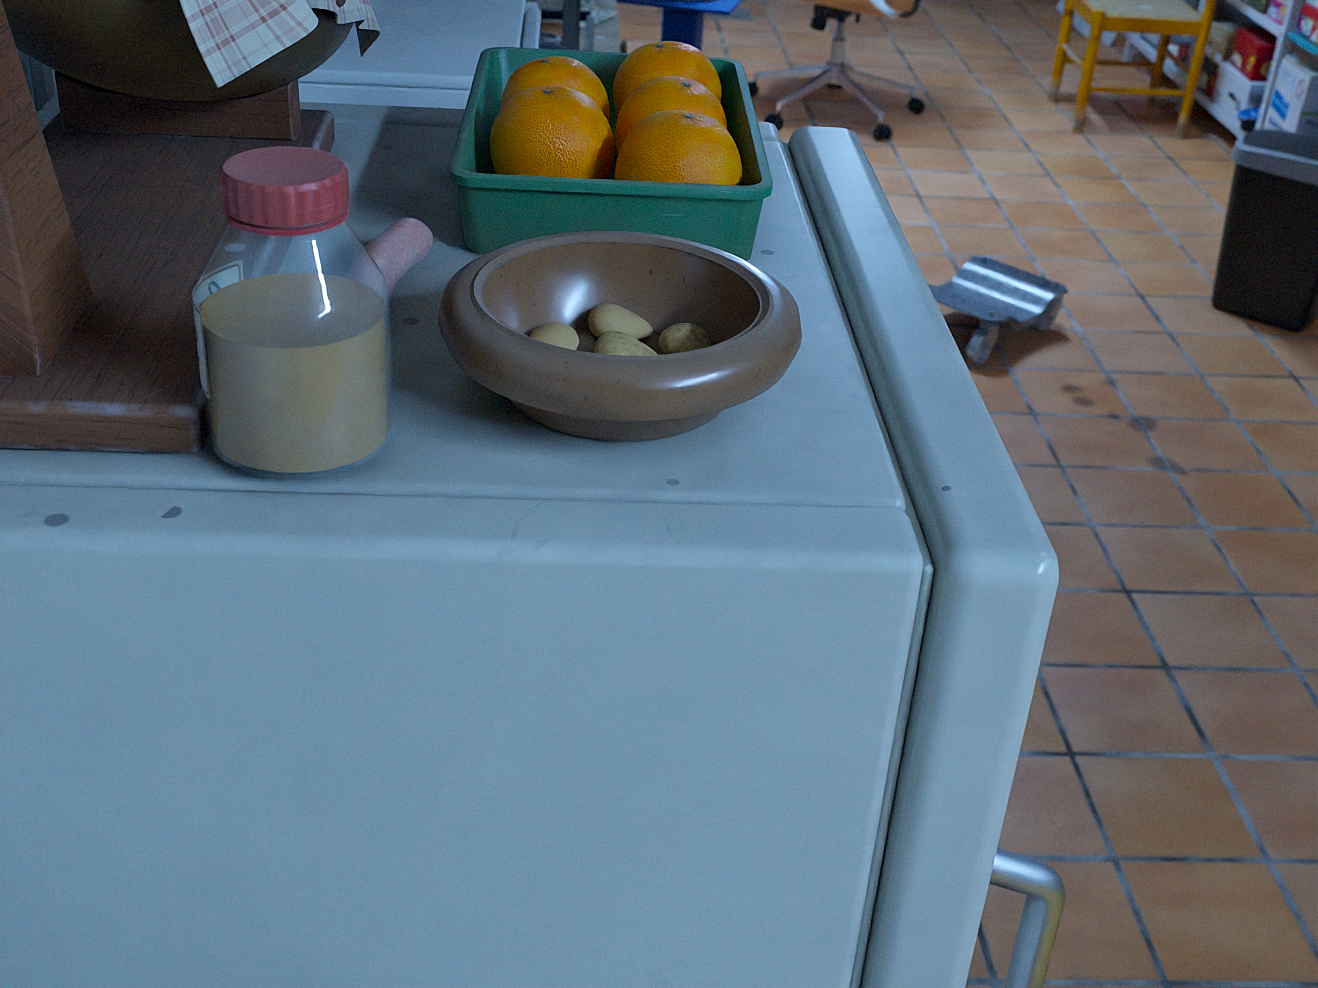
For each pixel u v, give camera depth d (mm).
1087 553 3336
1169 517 3486
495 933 731
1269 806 2667
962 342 4229
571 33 2833
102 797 678
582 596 633
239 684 650
